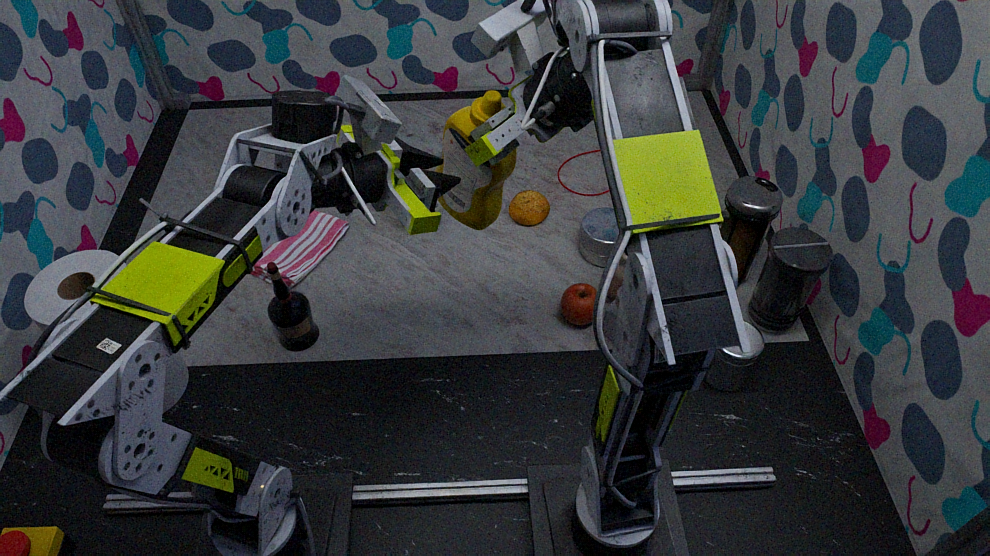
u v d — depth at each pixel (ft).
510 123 2.196
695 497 2.956
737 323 1.587
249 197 2.029
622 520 2.461
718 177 4.328
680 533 2.768
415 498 2.915
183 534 2.882
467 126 2.490
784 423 3.183
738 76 4.438
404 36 4.664
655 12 1.787
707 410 3.236
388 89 4.968
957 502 2.519
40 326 2.714
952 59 2.456
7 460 3.115
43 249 3.476
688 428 3.176
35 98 3.448
